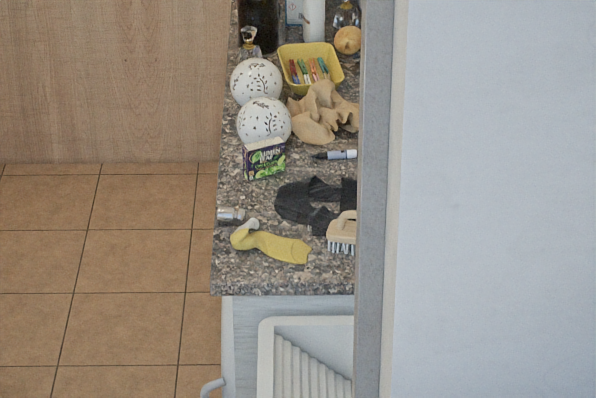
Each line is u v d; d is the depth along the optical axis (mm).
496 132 1304
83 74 4352
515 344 1447
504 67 1266
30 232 4186
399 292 1408
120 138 4483
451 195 1343
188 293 3916
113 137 4481
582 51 1257
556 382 1477
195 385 3572
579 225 1364
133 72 4350
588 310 1423
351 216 2497
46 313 3837
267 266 2492
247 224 2530
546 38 1250
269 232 2587
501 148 1314
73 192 4382
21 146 4496
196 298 3896
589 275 1398
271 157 2740
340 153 2807
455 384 1477
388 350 1513
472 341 1445
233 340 2769
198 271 4009
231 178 2754
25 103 4408
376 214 1535
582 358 1459
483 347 1449
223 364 2779
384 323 1574
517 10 1234
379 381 1669
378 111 1462
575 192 1343
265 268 2487
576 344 1448
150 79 4364
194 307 3859
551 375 1472
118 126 4458
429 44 1252
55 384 3576
